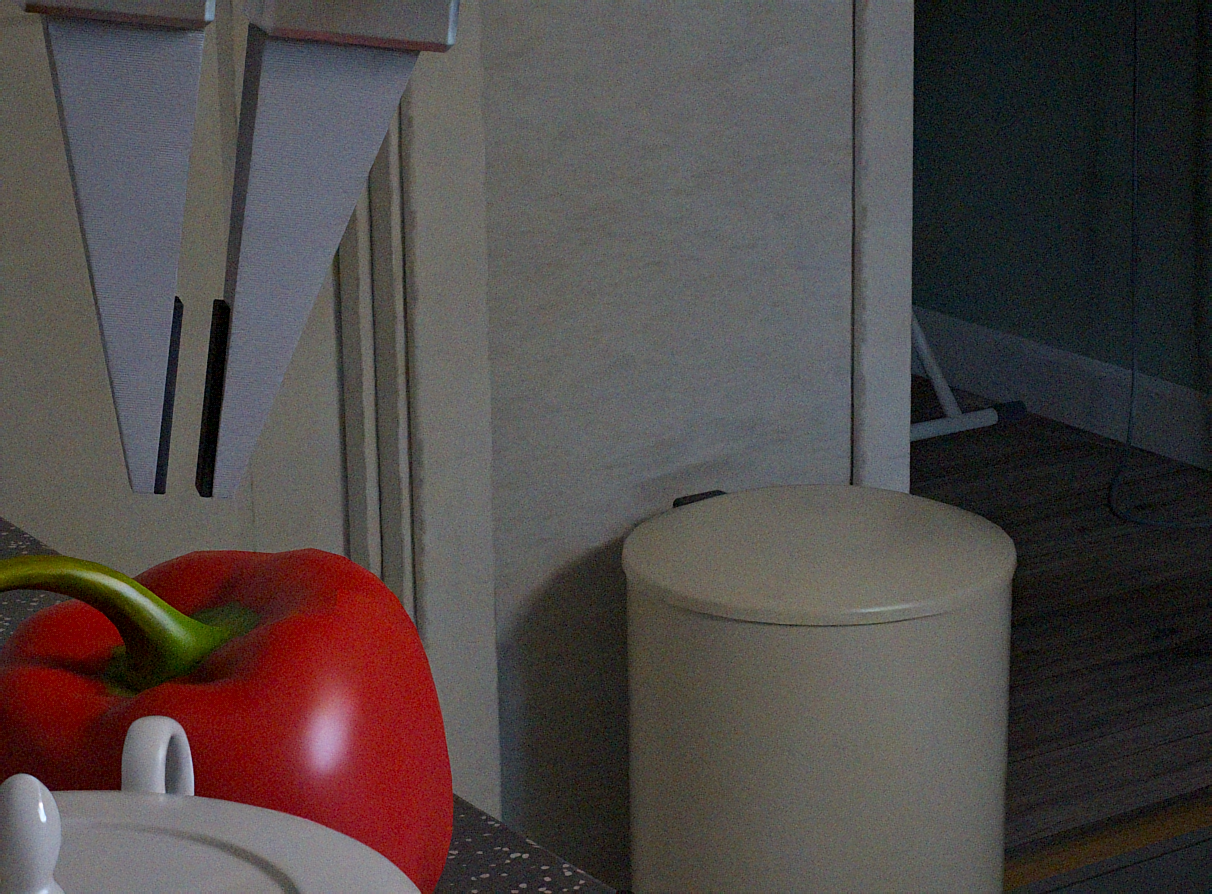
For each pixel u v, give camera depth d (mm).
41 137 2095
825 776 2110
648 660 2166
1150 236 4065
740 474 2411
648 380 2343
